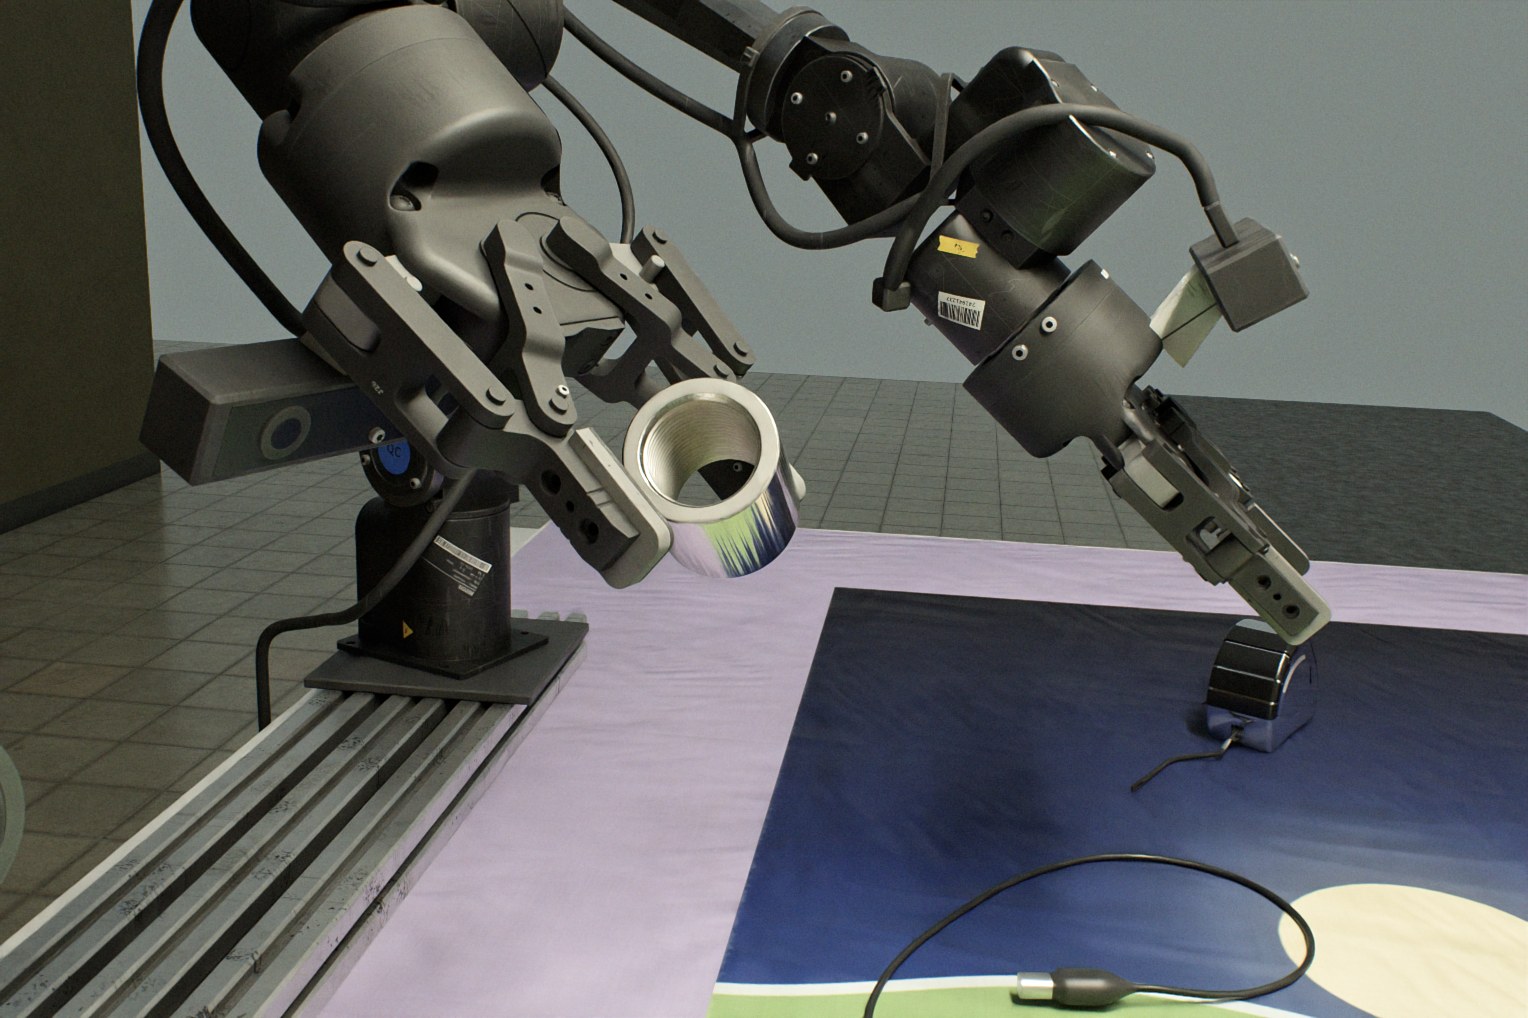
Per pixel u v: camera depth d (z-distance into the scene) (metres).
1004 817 0.749
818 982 0.595
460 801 0.719
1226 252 0.565
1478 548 4.922
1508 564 4.735
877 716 0.876
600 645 0.984
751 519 0.380
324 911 0.578
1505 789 0.804
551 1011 0.570
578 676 0.926
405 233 0.389
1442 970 0.620
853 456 6.036
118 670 3.401
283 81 0.416
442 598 0.820
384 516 0.839
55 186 4.629
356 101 0.397
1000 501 5.348
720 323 0.457
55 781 2.819
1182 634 1.046
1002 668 0.965
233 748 2.997
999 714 0.885
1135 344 0.594
